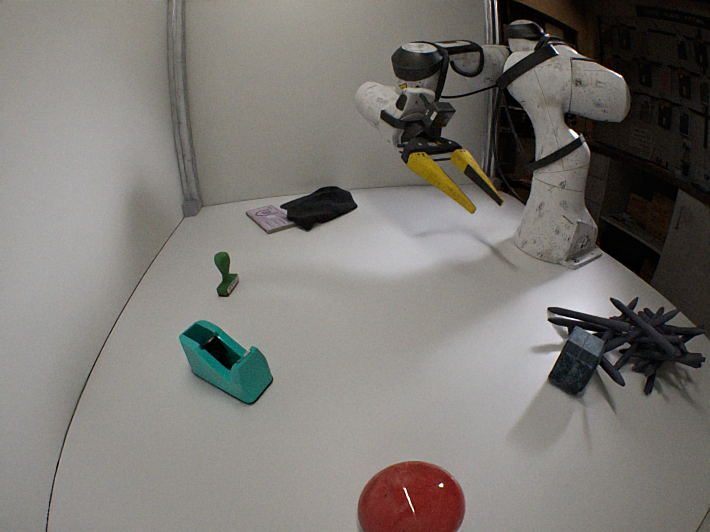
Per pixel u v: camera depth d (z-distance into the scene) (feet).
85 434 0.700
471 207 1.405
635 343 0.880
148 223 1.779
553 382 0.919
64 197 0.889
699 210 2.305
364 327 1.258
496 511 0.567
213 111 2.363
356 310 1.357
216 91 2.281
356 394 0.966
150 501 0.567
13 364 0.504
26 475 0.364
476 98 2.738
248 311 1.360
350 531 0.568
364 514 0.520
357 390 0.980
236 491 0.652
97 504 0.492
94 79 0.976
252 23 2.039
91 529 0.405
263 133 2.565
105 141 1.197
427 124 1.563
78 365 0.882
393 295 1.447
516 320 1.240
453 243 1.913
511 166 11.484
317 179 2.878
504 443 0.750
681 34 1.771
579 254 1.684
